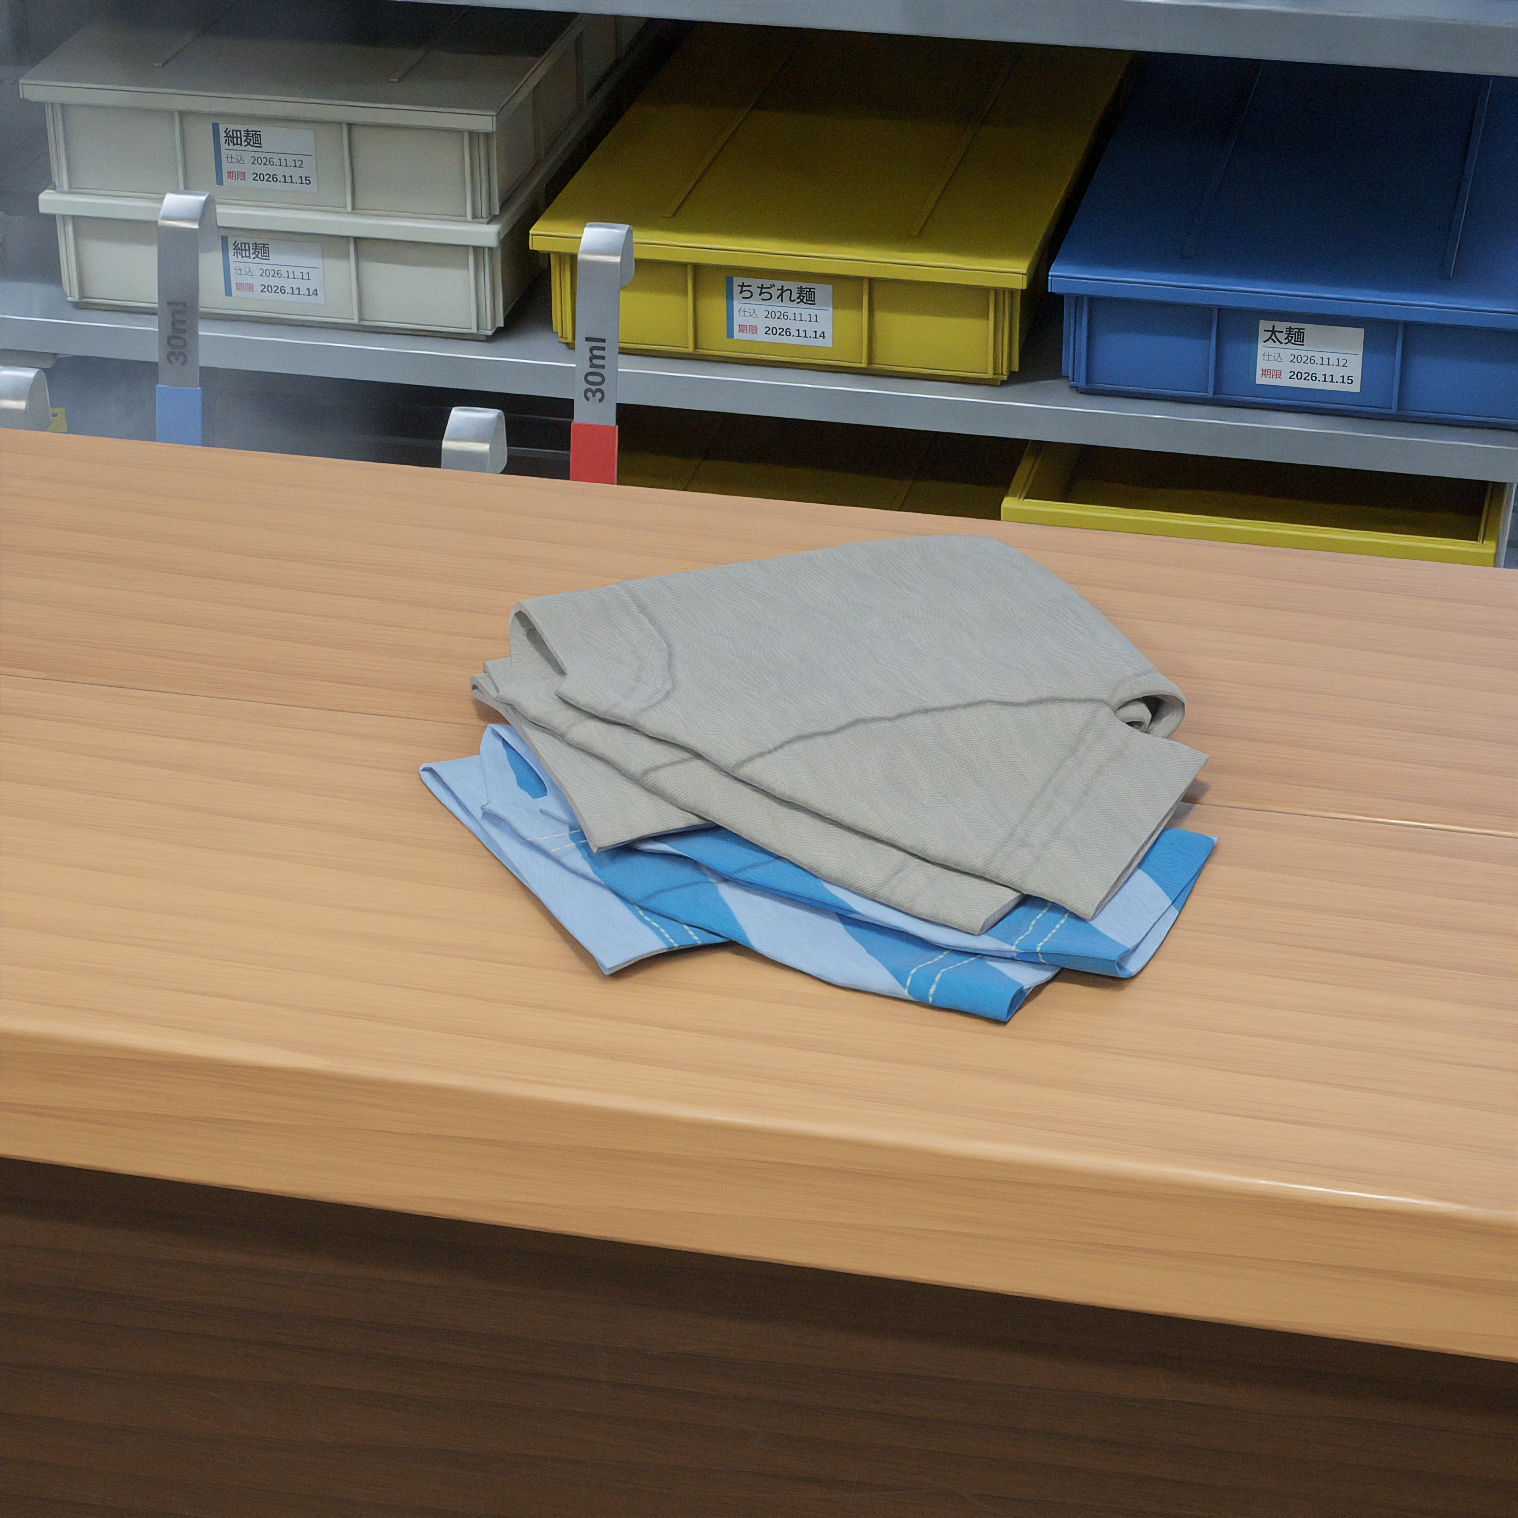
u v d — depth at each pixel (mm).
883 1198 719
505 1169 737
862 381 3004
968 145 3166
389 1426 945
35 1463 979
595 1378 923
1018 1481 907
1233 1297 712
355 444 3619
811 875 781
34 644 893
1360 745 845
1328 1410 877
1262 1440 885
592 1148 730
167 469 979
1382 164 3121
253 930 779
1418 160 3129
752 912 771
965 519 949
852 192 3070
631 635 844
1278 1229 702
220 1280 936
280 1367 944
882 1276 729
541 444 3616
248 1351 944
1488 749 843
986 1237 718
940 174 3105
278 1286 932
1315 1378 873
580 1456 935
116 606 910
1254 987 757
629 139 3184
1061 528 945
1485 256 2939
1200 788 828
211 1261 934
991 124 3212
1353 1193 696
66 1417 969
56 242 3283
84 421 3302
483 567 927
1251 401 2943
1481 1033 742
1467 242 2965
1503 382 2889
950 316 2968
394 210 3037
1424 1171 701
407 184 3024
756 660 831
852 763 797
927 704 812
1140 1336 879
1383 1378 869
